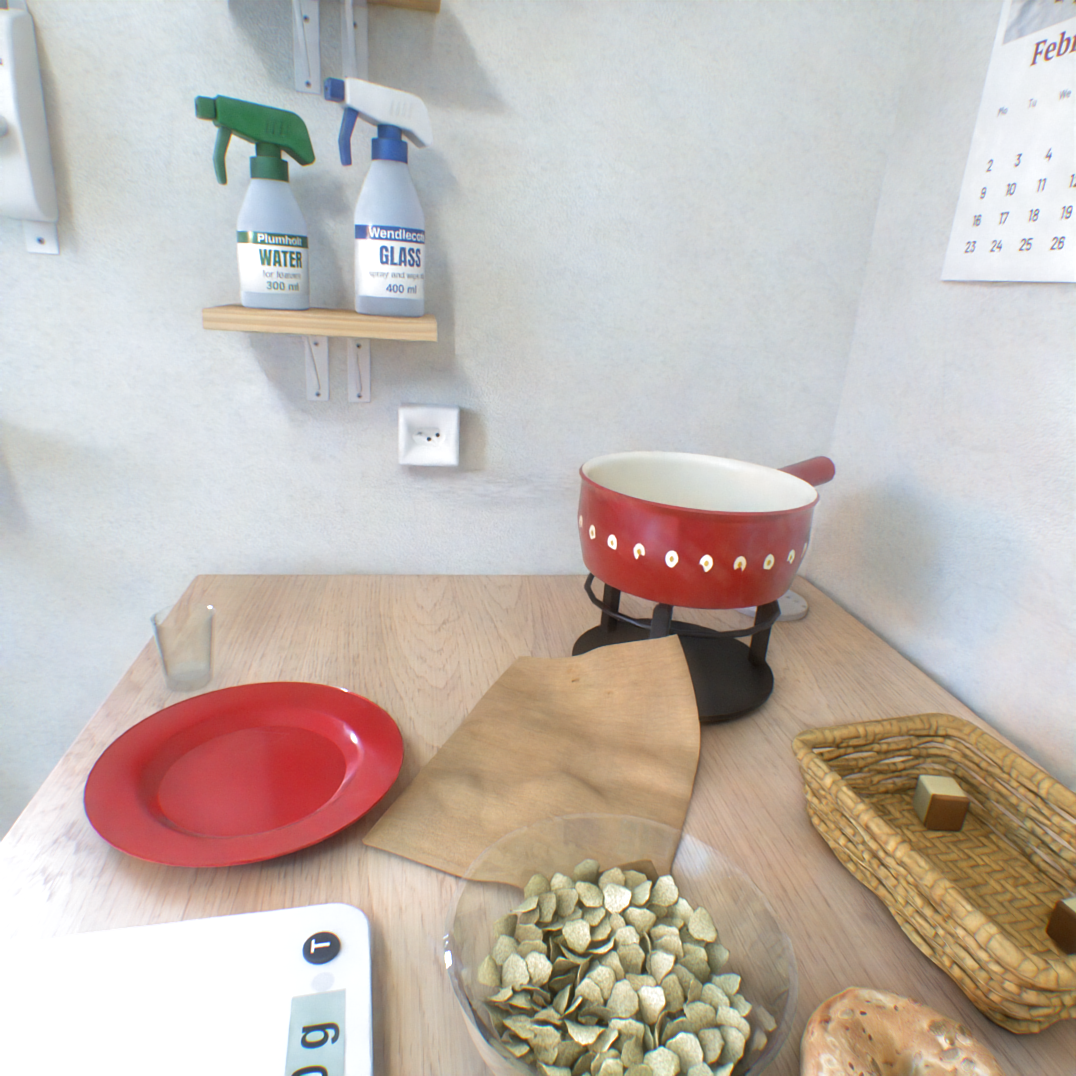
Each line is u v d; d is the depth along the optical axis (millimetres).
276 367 805
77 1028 327
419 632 745
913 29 791
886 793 536
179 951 366
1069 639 595
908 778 541
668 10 750
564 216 799
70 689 889
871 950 416
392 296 704
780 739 608
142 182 728
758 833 500
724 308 860
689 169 803
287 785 507
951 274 722
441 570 913
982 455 688
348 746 545
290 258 685
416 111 683
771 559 564
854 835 450
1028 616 635
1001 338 667
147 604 869
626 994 348
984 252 681
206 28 695
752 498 701
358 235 696
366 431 842
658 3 746
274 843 438
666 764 549
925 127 771
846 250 860
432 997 371
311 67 715
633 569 578
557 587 878
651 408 886
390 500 873
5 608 845
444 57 733
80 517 825
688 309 854
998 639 667
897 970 404
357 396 823
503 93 752
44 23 675
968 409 706
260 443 828
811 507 576
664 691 586
